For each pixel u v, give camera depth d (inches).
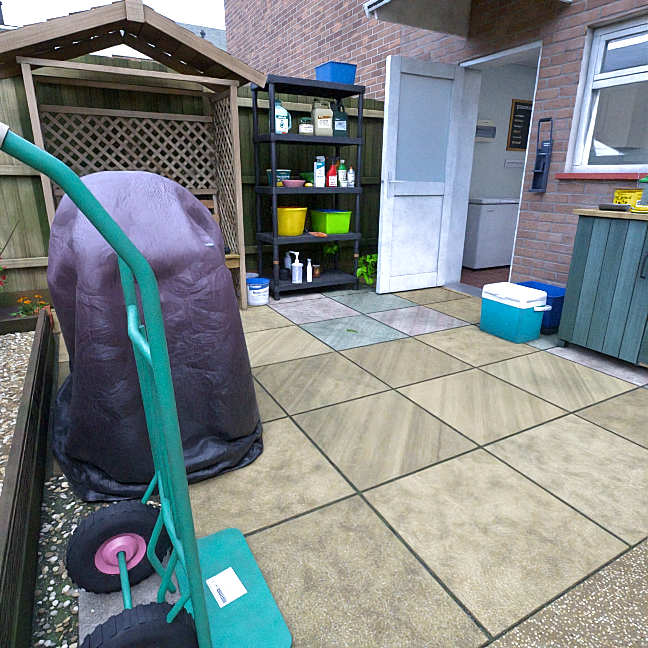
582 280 109.89
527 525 57.48
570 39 125.53
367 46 205.66
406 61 147.64
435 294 170.91
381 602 46.87
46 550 53.17
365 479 65.93
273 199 149.63
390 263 167.94
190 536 33.13
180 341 62.08
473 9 152.30
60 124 128.61
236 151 133.04
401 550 53.43
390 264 168.07
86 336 54.73
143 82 143.16
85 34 123.46
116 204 59.06
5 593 37.84
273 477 66.15
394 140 153.67
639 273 98.33
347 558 52.23
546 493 63.37
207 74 145.15
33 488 55.97
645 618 45.45
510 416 83.80
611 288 104.02
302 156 177.43
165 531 48.30
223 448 65.48
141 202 60.71
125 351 57.29
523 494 63.12
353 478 66.12
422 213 168.50
